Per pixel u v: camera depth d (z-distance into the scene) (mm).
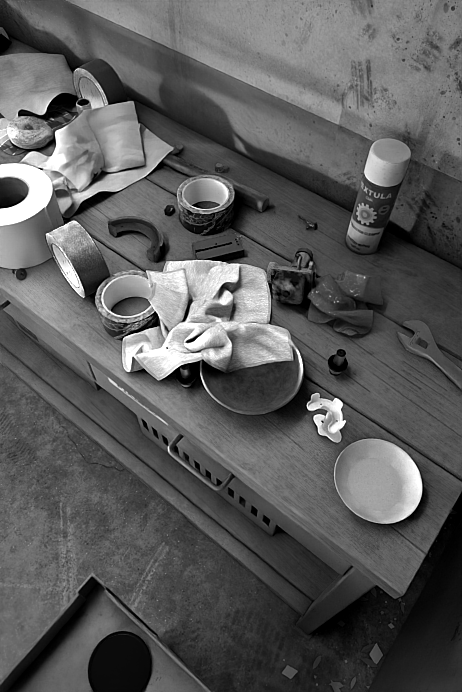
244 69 985
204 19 968
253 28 915
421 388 817
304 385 816
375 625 1395
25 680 695
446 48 740
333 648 1364
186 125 1190
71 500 1562
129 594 1425
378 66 819
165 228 998
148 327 839
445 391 815
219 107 1089
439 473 742
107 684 692
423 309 902
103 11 1118
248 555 1333
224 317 866
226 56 992
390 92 834
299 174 1071
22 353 1628
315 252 971
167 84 1141
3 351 1654
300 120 981
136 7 1052
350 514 708
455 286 932
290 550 1323
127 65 1182
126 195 1046
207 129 1155
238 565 1471
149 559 1475
